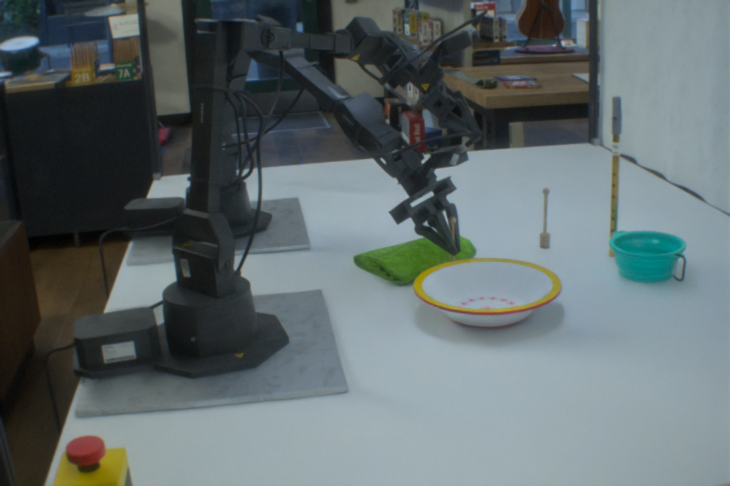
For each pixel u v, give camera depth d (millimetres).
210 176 1139
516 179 2041
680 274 1404
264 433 991
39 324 2939
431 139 1335
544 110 2820
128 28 5476
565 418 989
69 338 3041
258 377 1109
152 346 1147
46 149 3893
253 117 7224
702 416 967
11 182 2798
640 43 2059
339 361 1145
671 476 858
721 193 1731
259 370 1128
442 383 1091
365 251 1594
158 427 1009
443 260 1474
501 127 2803
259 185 1199
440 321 1277
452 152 1332
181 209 1745
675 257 1334
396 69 1379
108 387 1092
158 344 1158
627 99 2189
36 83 3849
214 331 1145
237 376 1114
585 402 1022
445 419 1005
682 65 1854
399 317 1298
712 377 1056
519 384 1077
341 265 1528
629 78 2165
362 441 966
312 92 1468
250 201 1927
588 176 2041
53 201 3969
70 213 4000
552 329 1229
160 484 892
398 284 1424
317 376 1106
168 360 1145
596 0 2255
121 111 3903
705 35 1747
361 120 1416
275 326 1241
